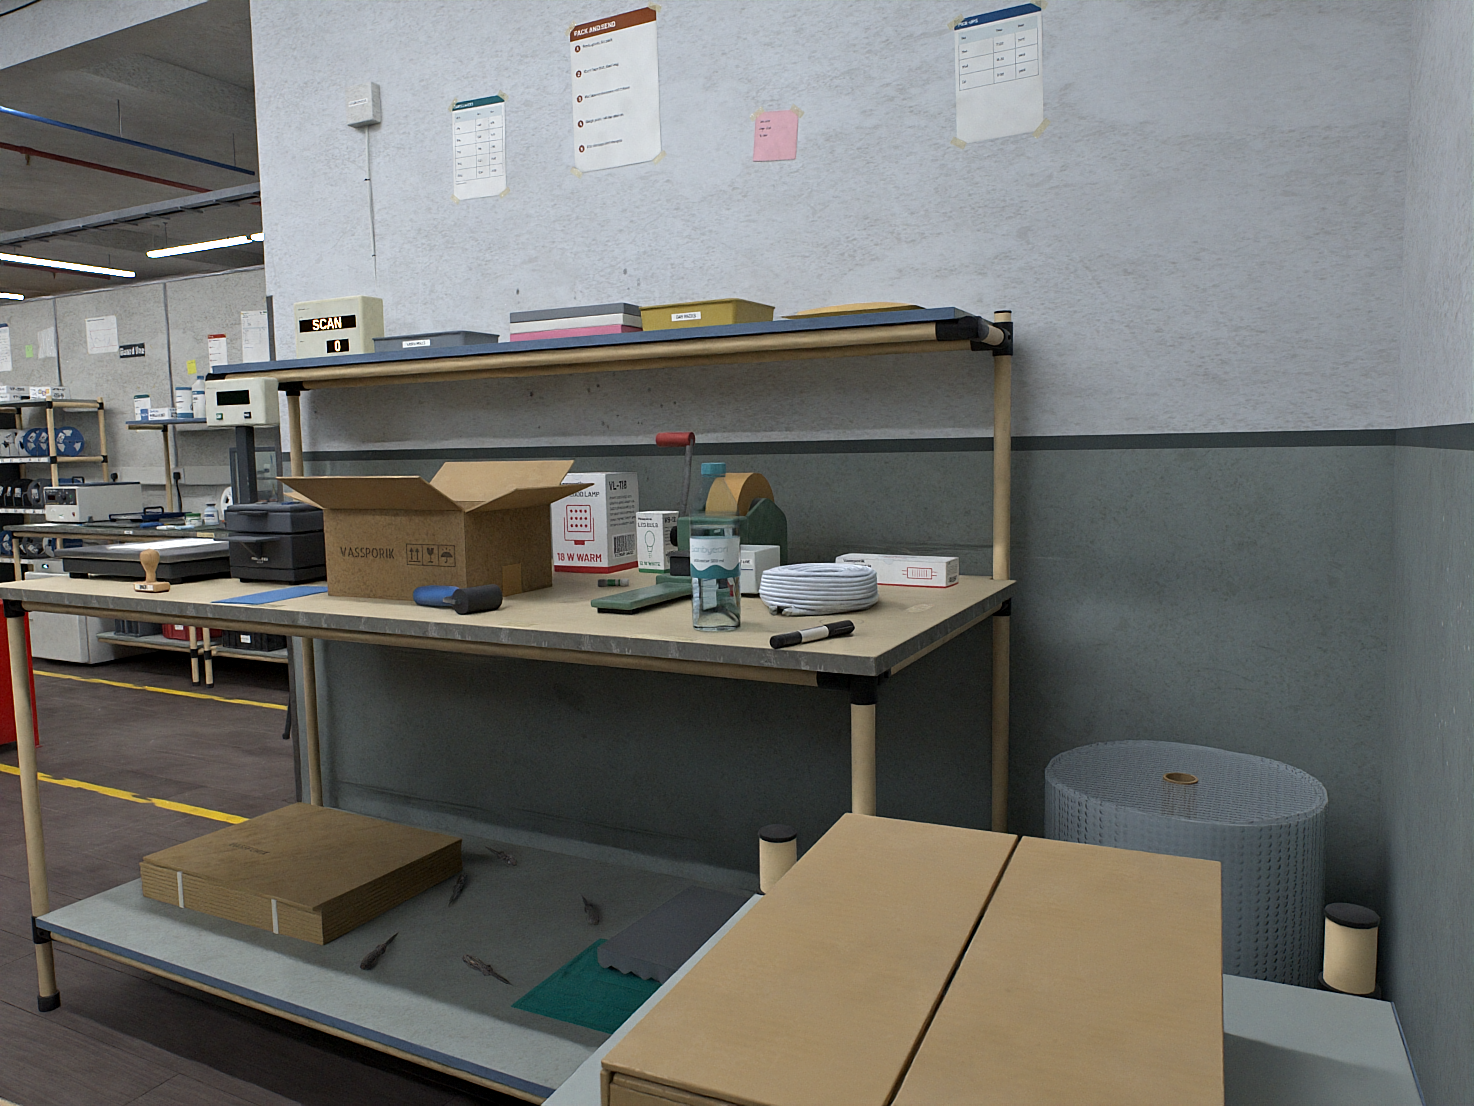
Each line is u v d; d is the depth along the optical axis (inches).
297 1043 77.12
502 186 89.97
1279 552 65.32
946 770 76.64
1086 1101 14.71
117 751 155.08
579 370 85.58
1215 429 66.34
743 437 81.70
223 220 315.82
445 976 70.86
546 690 92.97
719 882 86.54
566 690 91.95
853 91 75.07
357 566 67.84
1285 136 63.06
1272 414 64.79
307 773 108.43
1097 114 67.78
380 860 83.06
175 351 232.68
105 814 127.62
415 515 65.23
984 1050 16.01
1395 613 59.12
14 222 297.15
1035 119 69.52
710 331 69.94
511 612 60.58
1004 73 70.15
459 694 97.75
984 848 24.01
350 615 60.76
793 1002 17.50
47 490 225.40
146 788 137.45
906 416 75.53
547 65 86.79
